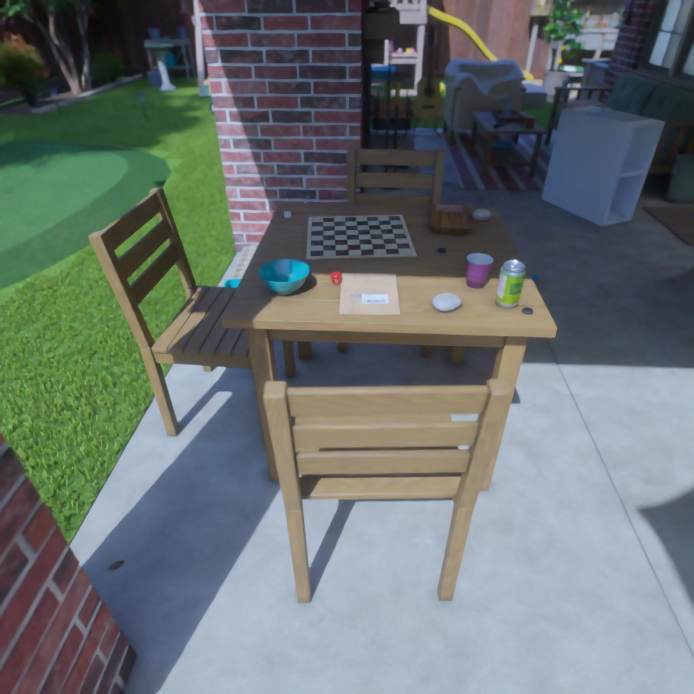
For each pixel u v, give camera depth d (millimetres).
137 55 10236
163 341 1748
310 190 3090
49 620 953
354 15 2537
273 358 1502
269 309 1361
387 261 1602
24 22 8460
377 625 1387
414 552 1568
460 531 1233
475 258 1461
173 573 1514
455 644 1346
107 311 2763
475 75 5818
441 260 1606
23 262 3224
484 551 1570
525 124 4610
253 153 2976
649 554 1559
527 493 1751
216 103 2822
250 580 1495
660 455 1892
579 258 3293
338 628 1381
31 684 907
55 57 9311
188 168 4953
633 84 4953
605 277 3073
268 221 3230
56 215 3794
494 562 1539
